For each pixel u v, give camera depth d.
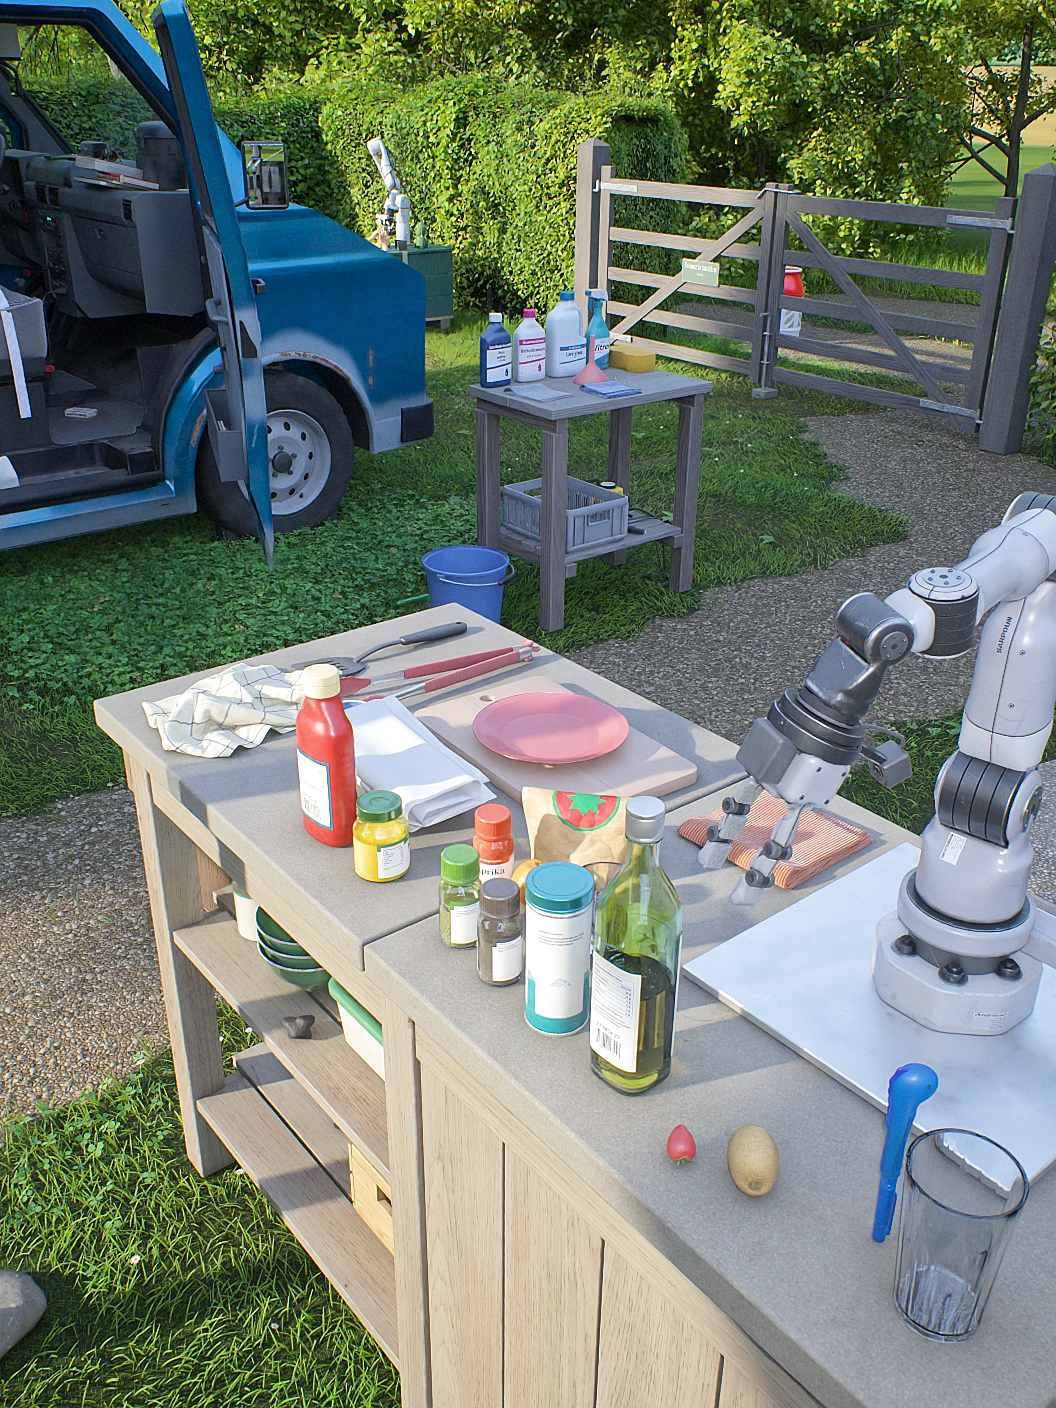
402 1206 1.450
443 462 6.015
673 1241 0.964
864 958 1.236
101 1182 2.094
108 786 3.264
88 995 2.520
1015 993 1.123
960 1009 1.127
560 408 3.885
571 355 4.269
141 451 4.424
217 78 11.668
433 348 8.620
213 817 1.507
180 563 4.628
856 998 1.182
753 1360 0.985
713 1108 1.071
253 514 4.282
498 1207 1.273
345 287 4.690
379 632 1.989
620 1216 1.084
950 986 1.127
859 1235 0.954
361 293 4.749
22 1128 2.169
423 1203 1.419
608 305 8.243
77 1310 1.876
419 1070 1.334
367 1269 1.743
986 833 1.087
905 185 11.249
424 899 1.342
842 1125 1.055
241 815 1.491
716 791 1.562
